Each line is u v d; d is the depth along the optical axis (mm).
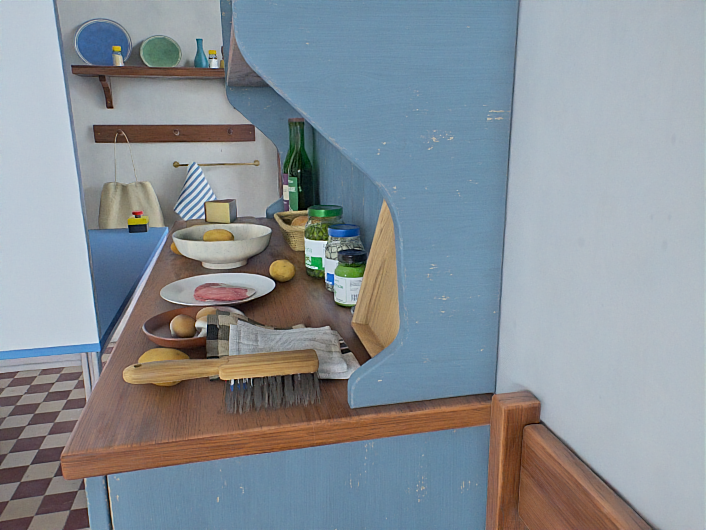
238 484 606
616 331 443
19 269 1068
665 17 378
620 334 438
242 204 3178
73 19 2797
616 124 429
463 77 554
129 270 1678
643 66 399
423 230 583
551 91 509
